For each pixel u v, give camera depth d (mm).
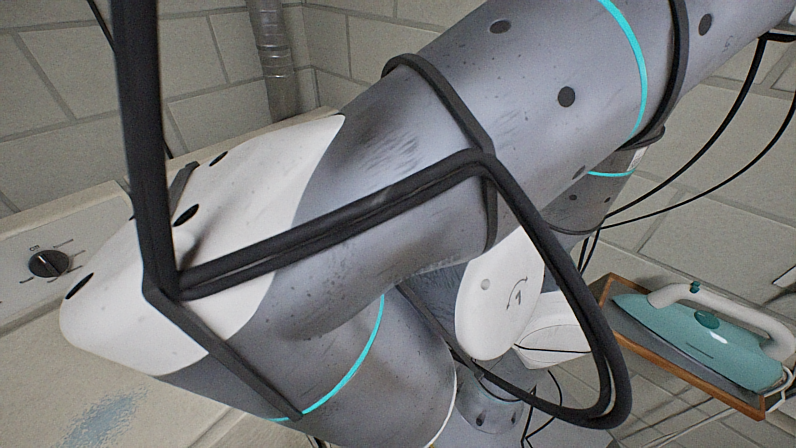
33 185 761
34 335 629
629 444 1126
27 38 658
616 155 312
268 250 88
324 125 127
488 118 116
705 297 611
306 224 90
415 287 208
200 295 88
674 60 128
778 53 484
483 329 186
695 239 678
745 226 613
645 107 136
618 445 1064
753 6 134
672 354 663
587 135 128
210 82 963
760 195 578
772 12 144
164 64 855
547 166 127
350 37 1006
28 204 769
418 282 206
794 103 308
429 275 200
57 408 534
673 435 901
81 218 707
